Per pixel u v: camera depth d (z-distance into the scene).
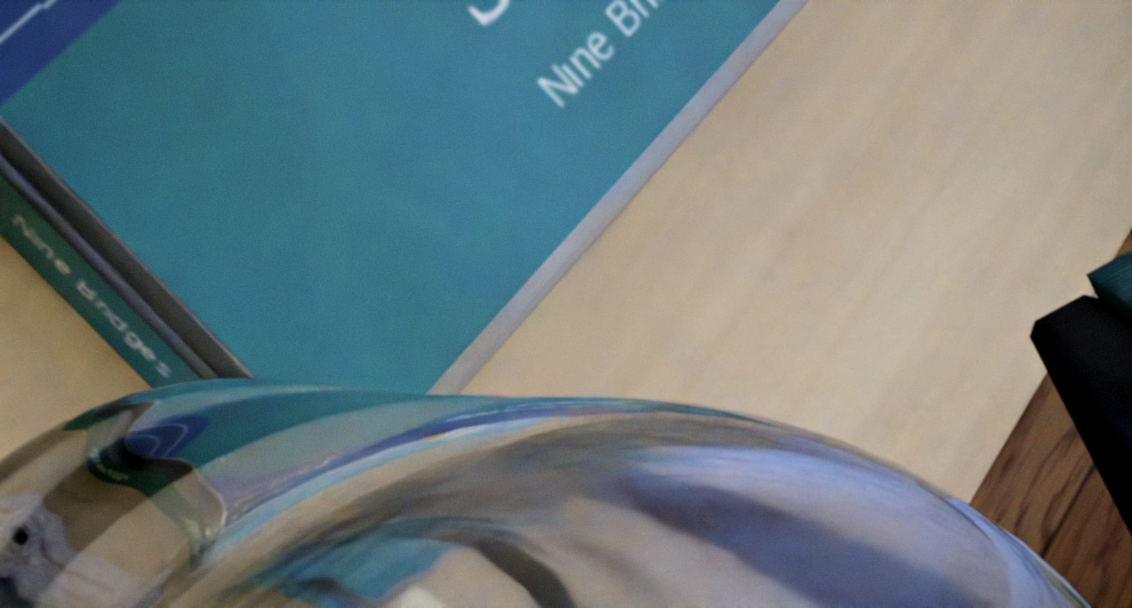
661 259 0.322
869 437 0.328
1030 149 0.355
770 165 0.334
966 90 0.353
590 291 0.315
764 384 0.323
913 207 0.343
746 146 0.333
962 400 0.337
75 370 0.281
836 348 0.330
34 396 0.278
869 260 0.337
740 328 0.324
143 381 0.285
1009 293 0.346
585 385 0.311
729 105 0.334
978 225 0.347
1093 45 0.367
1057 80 0.362
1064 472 1.472
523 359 0.308
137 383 0.284
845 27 0.347
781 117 0.337
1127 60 0.369
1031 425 1.472
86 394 0.281
